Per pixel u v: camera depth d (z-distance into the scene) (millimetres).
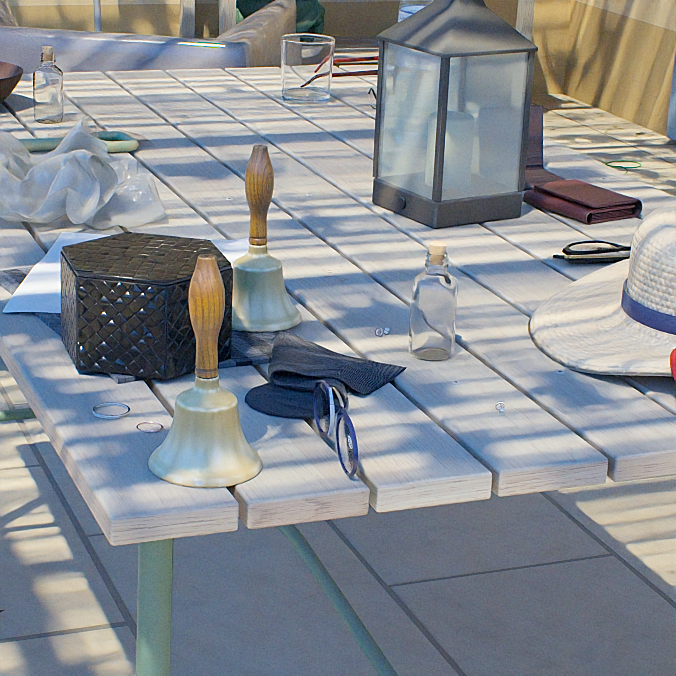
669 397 1440
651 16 6047
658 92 6043
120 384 1413
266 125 2383
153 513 1184
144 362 1411
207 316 1213
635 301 1545
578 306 1626
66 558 2754
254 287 1541
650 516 3001
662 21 5984
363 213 1960
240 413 1364
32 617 2568
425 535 2889
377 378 1441
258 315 1540
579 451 1320
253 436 1320
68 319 1449
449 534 2897
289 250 1805
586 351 1509
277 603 2639
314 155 2223
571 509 3014
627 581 2762
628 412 1403
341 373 1425
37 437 3216
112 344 1412
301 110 2490
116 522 1175
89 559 2755
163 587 1390
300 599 2655
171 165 2138
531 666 2492
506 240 1893
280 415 1359
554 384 1457
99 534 2845
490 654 2520
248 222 1902
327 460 1282
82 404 1368
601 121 6210
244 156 2201
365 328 1575
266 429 1335
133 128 2329
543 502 3039
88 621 2564
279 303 1550
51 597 2629
